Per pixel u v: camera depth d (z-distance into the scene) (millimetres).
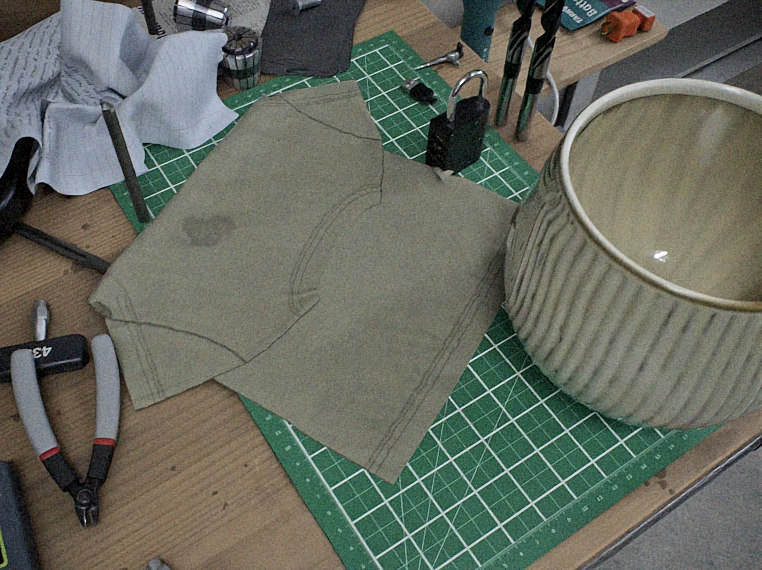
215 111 684
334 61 724
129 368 548
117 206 629
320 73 715
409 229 618
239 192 631
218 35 654
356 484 506
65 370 541
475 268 599
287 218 618
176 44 628
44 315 559
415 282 591
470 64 732
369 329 567
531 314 468
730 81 2002
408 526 492
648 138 531
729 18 1898
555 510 500
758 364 419
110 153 656
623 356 430
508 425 531
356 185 638
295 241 607
